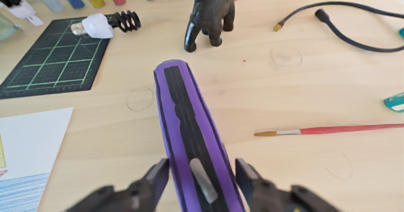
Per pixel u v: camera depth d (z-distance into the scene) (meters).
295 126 0.169
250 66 0.221
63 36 0.280
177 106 0.130
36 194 0.143
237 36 0.260
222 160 0.108
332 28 0.247
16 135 0.177
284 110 0.180
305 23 0.271
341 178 0.140
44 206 0.139
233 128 0.171
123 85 0.213
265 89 0.198
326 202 0.060
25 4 0.279
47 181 0.150
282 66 0.218
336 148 0.154
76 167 0.156
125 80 0.217
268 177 0.143
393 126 0.155
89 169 0.154
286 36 0.254
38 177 0.151
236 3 0.321
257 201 0.055
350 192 0.133
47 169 0.155
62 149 0.167
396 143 0.154
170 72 0.151
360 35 0.247
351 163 0.146
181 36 0.268
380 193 0.132
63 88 0.211
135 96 0.201
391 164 0.144
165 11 0.317
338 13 0.284
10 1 0.260
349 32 0.252
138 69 0.228
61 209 0.137
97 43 0.264
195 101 0.136
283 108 0.181
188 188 0.096
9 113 0.196
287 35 0.255
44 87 0.214
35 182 0.149
